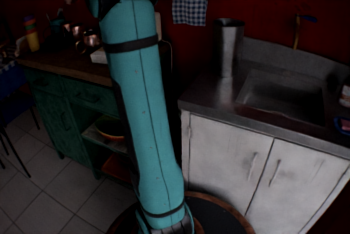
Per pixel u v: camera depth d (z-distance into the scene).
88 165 1.460
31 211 1.296
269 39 0.894
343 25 0.688
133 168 0.478
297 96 0.877
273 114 0.678
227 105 0.719
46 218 1.268
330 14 0.695
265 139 0.711
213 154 0.856
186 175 1.013
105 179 1.534
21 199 1.362
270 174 0.783
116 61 0.354
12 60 1.435
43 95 1.232
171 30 1.085
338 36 0.726
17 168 1.584
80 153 1.411
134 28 0.330
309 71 0.862
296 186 0.754
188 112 0.797
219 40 0.766
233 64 0.821
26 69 1.175
